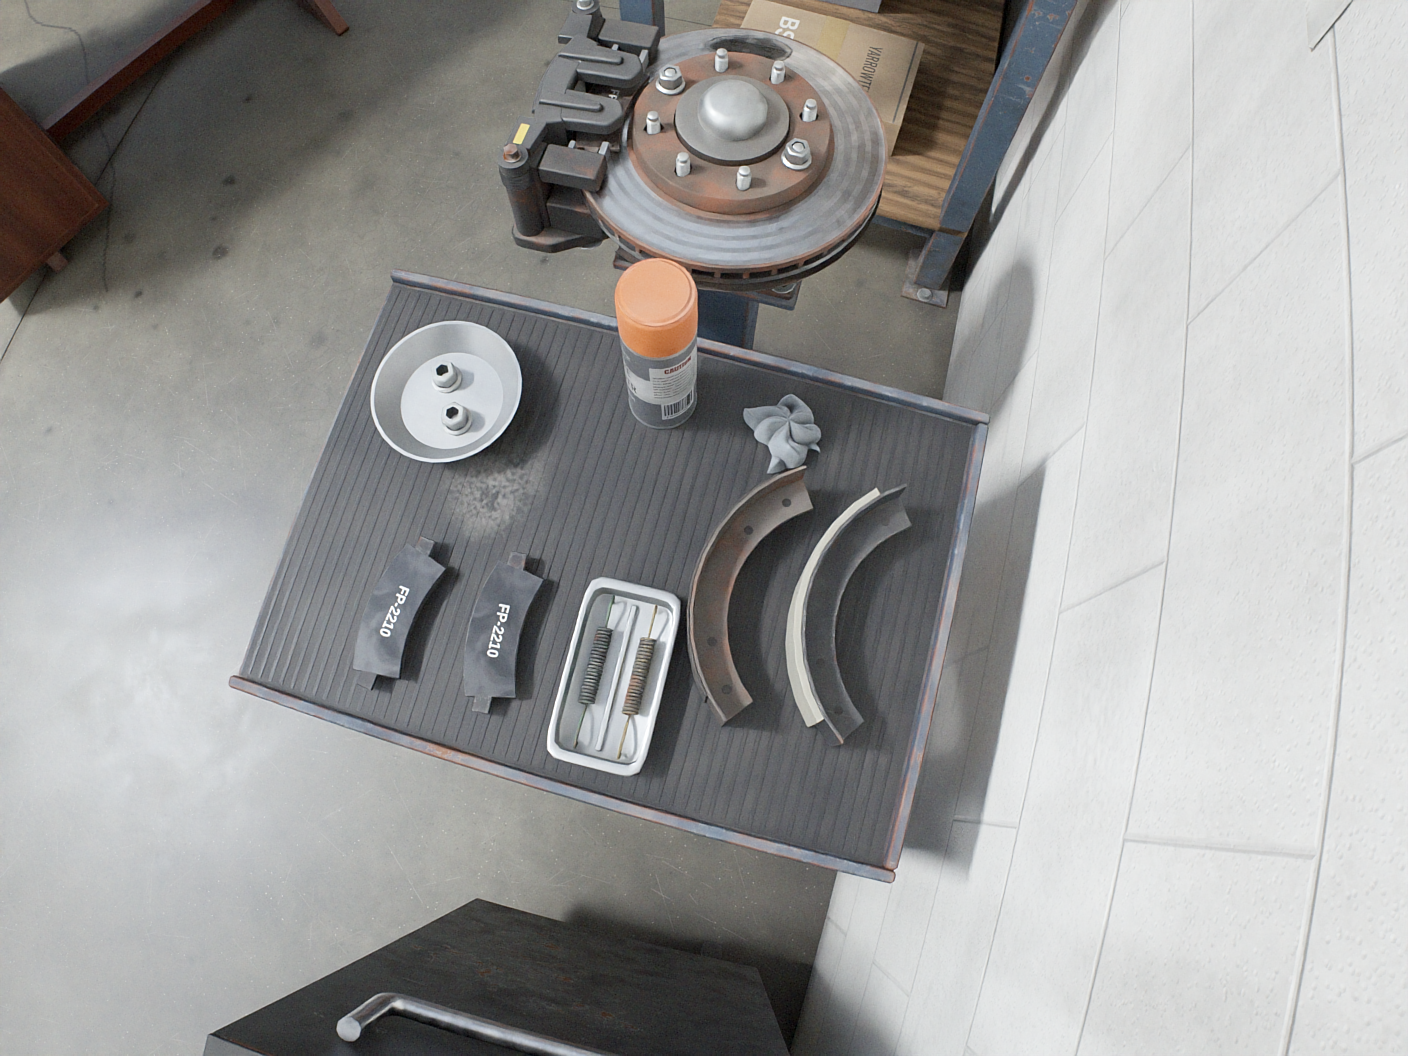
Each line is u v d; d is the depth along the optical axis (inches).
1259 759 16.68
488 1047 26.54
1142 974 18.48
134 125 75.24
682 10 78.93
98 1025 54.58
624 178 34.45
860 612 31.76
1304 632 16.27
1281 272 20.18
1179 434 24.62
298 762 60.25
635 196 34.21
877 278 71.15
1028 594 35.46
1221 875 16.75
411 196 72.73
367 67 76.81
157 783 59.47
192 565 63.87
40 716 60.43
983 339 57.74
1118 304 32.45
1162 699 21.76
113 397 67.52
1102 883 21.98
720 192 33.25
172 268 70.82
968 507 32.30
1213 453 22.19
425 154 73.96
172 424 66.92
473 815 59.64
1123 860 21.25
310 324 69.36
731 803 29.94
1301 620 16.48
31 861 57.50
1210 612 20.42
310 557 31.93
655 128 33.74
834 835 29.70
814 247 33.71
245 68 76.99
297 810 59.35
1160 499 24.98
